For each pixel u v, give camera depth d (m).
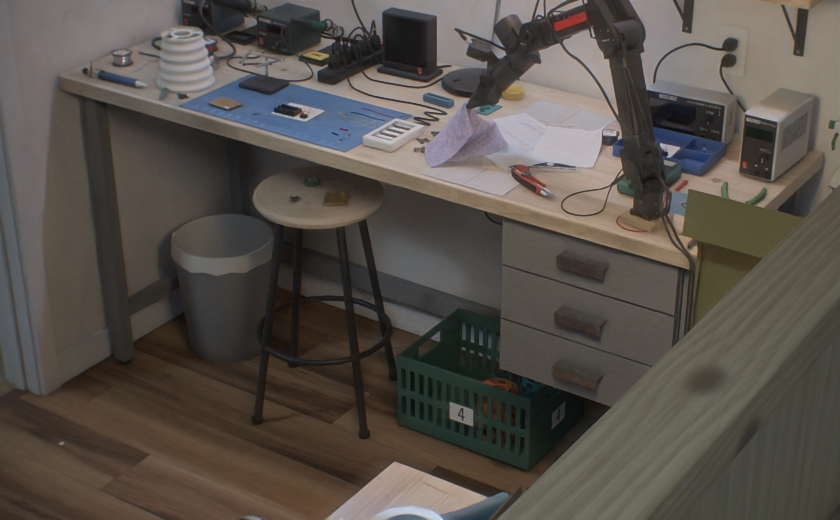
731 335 0.968
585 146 3.389
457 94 3.653
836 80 3.333
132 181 4.077
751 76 3.439
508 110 3.582
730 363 0.937
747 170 3.256
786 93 3.311
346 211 3.613
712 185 3.222
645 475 0.827
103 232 3.944
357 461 3.752
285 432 3.858
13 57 3.580
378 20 3.951
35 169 3.758
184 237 4.159
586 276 3.134
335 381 4.084
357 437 3.846
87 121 3.801
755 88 3.446
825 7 3.278
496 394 3.670
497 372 4.148
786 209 3.431
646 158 2.981
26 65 3.643
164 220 4.234
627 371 3.177
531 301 3.240
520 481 3.694
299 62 3.842
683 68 3.525
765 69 3.414
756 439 0.951
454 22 3.823
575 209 3.096
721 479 0.908
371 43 3.839
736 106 3.491
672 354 0.945
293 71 3.782
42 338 3.915
